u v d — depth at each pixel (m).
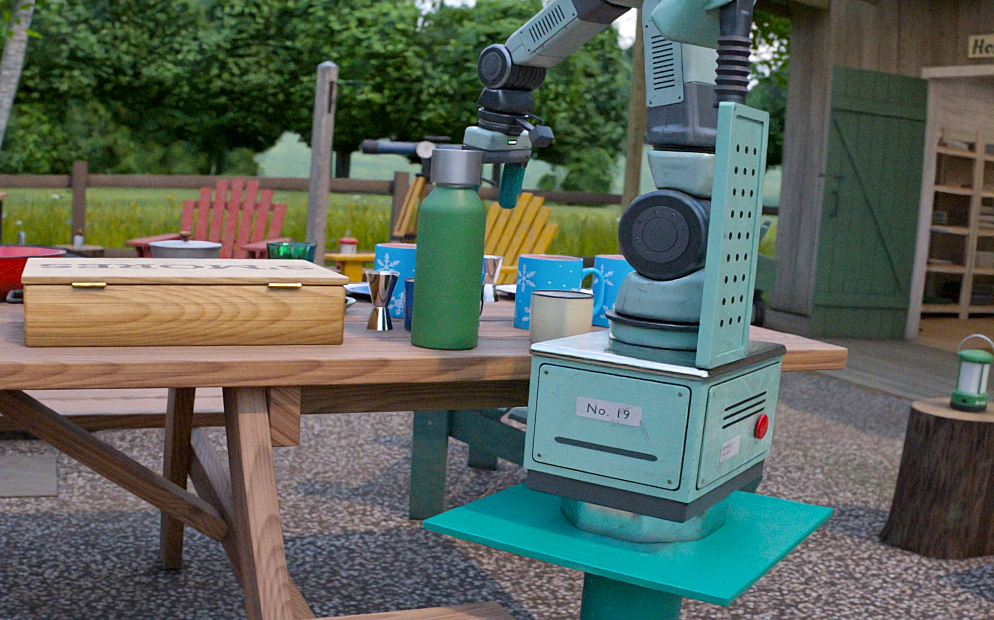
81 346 1.180
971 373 2.555
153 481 1.499
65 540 2.294
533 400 1.143
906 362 5.840
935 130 6.591
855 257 6.600
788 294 7.990
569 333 1.376
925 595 2.259
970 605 2.191
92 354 1.141
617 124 49.722
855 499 3.046
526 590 2.245
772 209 9.015
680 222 1.130
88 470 2.865
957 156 8.672
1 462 2.830
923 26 6.520
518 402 1.457
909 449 2.596
